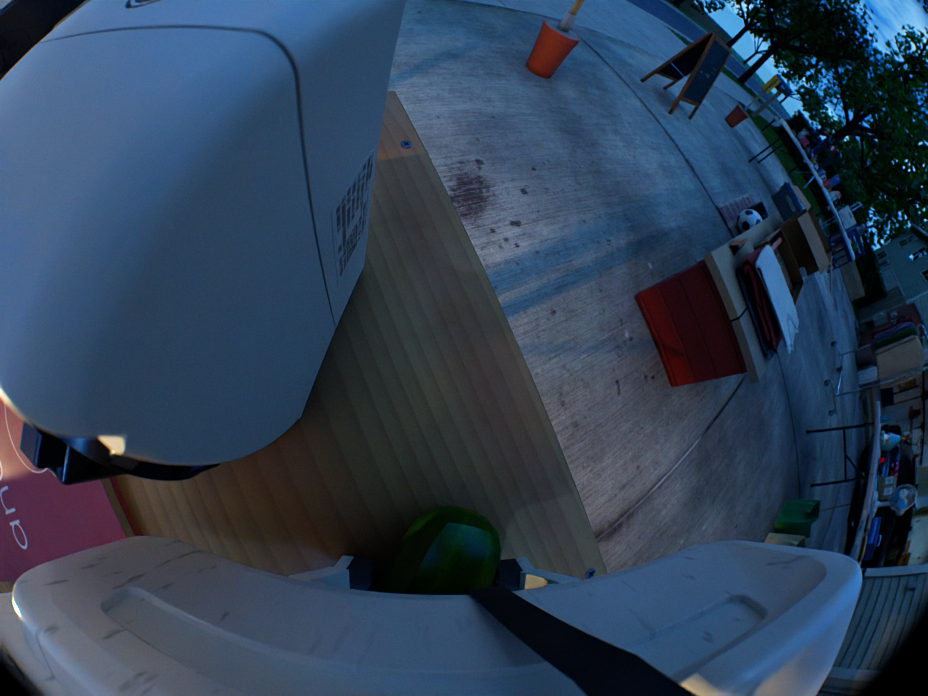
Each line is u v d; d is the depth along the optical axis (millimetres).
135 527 82
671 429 1050
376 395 139
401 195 175
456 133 1222
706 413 1132
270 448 118
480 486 136
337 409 132
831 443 1647
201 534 94
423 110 1224
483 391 152
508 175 1213
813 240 873
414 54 1368
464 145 1208
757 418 1250
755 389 1308
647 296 1132
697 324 943
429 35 1479
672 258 1362
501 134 1292
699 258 1452
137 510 86
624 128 1662
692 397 1132
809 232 882
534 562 128
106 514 71
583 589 62
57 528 52
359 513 119
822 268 844
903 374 907
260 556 99
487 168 1196
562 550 133
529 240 1132
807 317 1968
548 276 1103
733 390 1236
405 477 130
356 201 84
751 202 2105
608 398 1015
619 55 2269
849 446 1954
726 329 835
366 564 100
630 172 1493
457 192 1117
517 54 1635
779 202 2457
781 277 757
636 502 914
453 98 1301
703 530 942
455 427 143
